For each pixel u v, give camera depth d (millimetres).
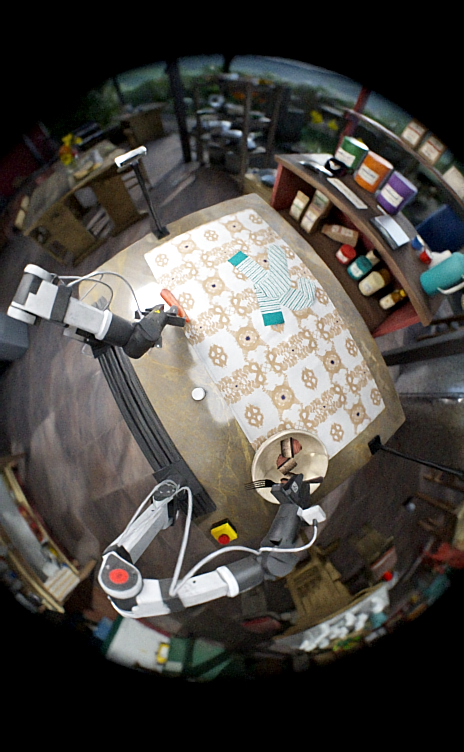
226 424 584
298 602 522
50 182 735
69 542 1106
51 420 1267
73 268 1425
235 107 656
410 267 459
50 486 1189
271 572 182
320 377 598
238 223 663
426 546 1016
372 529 1032
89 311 268
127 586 114
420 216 1642
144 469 1242
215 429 582
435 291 404
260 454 509
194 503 527
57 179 730
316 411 587
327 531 1173
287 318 618
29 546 669
